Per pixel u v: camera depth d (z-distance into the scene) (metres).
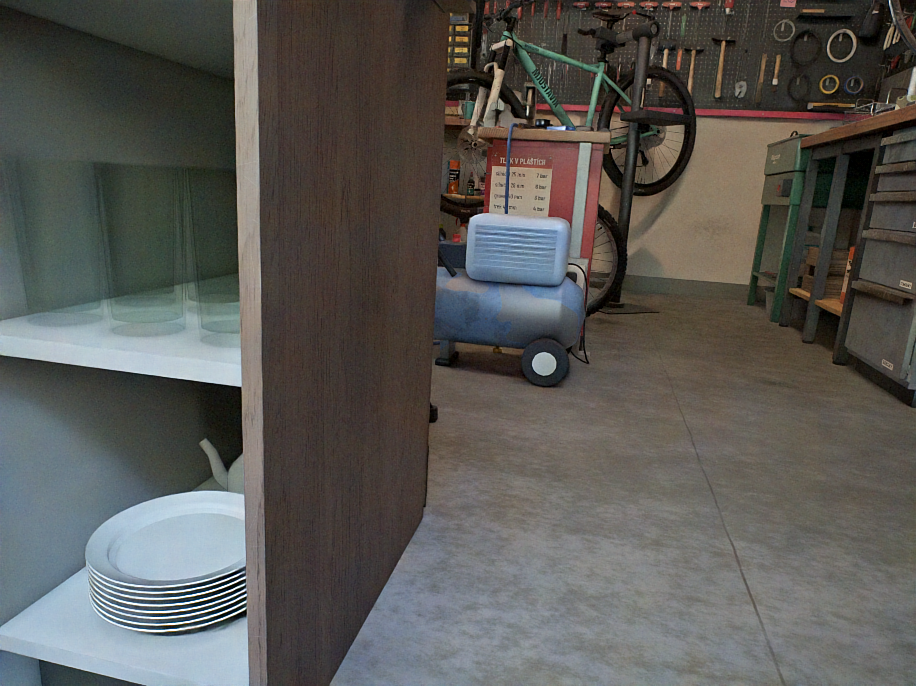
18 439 0.612
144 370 0.505
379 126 0.666
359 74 0.598
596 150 2.140
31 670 0.656
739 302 3.762
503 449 1.381
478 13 0.737
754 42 3.510
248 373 0.480
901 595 0.931
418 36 0.763
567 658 0.764
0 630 0.609
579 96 3.768
